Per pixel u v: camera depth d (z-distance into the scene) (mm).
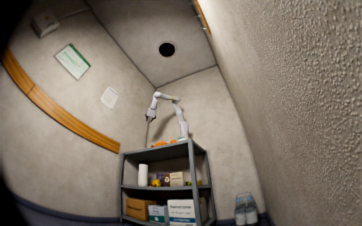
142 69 2039
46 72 409
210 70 2161
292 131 199
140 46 1653
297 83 139
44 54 336
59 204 255
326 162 96
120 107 1402
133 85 1782
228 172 1098
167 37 1621
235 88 937
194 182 767
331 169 83
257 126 552
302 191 162
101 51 1158
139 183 992
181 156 1308
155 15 1271
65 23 465
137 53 1747
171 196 1119
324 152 101
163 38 1623
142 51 1739
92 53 1002
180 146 1047
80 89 837
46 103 427
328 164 91
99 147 931
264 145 497
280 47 142
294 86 151
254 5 134
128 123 1473
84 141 780
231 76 902
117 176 999
